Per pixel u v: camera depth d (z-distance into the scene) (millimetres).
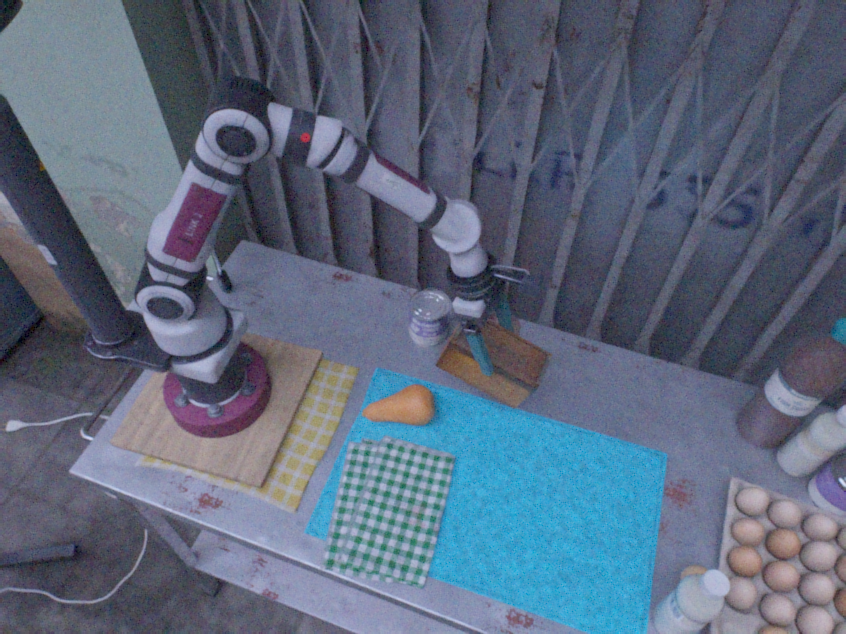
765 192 1046
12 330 2049
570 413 1117
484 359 921
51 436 1910
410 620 1411
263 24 1135
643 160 1079
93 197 1474
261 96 660
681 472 1053
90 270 826
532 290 821
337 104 1212
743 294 1220
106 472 1038
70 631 1589
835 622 894
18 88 1274
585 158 1086
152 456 1046
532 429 1092
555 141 1110
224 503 1010
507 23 982
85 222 1570
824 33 846
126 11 1040
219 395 1027
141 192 1396
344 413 1110
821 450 973
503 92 1073
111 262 1674
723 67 922
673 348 1398
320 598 1436
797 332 1244
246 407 1043
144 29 1089
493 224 1306
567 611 917
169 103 1201
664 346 1403
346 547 963
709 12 852
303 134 668
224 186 716
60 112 1286
